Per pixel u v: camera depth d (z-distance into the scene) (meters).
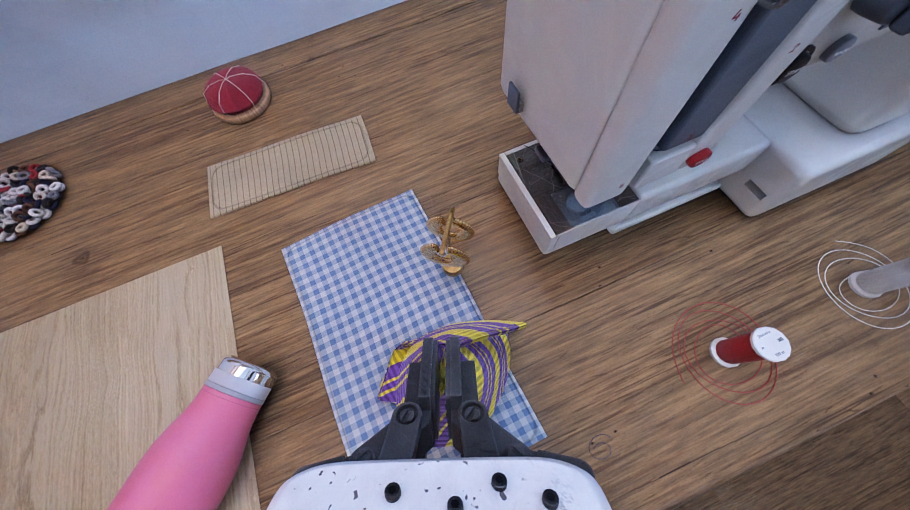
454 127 0.459
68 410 0.351
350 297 0.374
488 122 0.457
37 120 0.522
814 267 0.345
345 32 0.559
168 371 0.358
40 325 0.392
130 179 0.471
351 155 0.452
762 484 0.871
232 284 0.394
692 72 0.135
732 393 0.307
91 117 0.529
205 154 0.478
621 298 0.349
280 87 0.519
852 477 0.861
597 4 0.143
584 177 0.205
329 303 0.373
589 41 0.156
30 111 0.509
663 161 0.203
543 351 0.335
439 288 0.369
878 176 0.378
